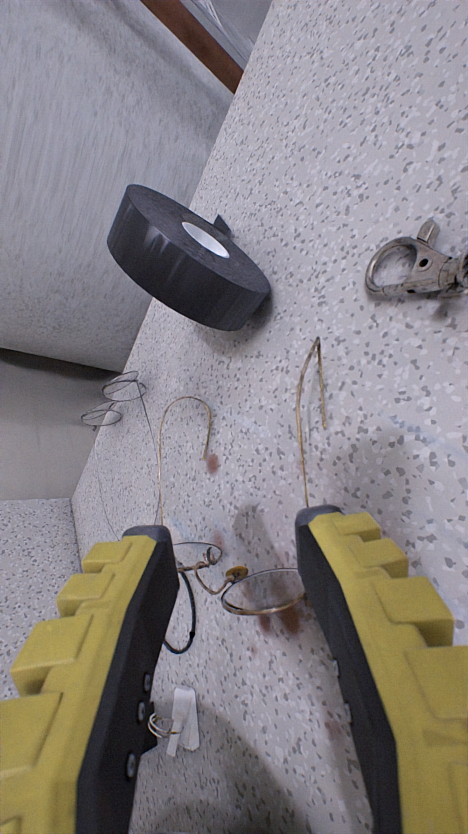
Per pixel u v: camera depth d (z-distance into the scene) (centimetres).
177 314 27.3
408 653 5.2
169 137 35.2
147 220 13.5
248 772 15.4
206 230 18.4
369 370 13.7
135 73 32.2
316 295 16.4
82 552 36.5
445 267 10.8
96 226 34.9
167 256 13.7
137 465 29.0
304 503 15.2
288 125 19.9
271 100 21.6
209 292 14.6
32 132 28.9
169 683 21.0
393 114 14.5
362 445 13.5
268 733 14.9
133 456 29.9
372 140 15.2
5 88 27.0
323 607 7.3
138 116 33.0
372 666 5.2
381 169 14.6
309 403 15.8
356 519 8.4
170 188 36.8
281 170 19.8
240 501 18.4
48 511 39.3
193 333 24.9
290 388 16.8
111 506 32.1
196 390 23.5
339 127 16.8
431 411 11.7
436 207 12.5
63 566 35.0
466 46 12.5
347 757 12.2
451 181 12.3
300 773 13.5
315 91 18.5
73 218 33.5
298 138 19.1
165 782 20.0
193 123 36.7
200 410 22.8
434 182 12.7
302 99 19.3
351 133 16.2
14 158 29.1
